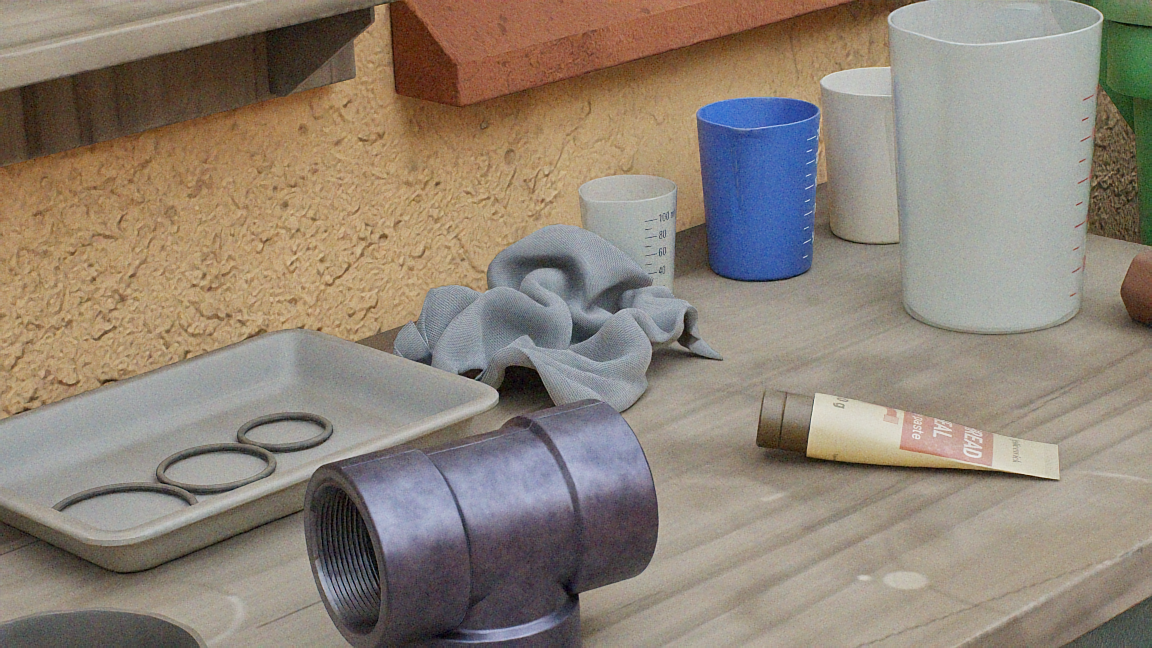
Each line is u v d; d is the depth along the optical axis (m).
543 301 1.362
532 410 1.314
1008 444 1.221
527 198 1.512
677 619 1.073
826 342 1.394
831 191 1.568
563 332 1.340
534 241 1.401
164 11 1.165
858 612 1.072
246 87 1.323
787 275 1.500
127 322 1.323
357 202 1.418
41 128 1.240
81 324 1.303
